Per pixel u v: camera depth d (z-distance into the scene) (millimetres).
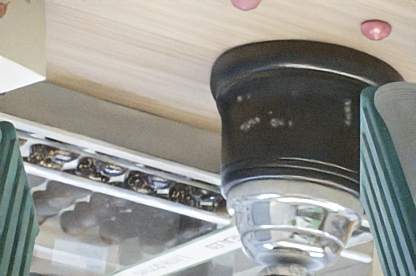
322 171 475
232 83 502
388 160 155
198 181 664
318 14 458
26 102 565
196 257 689
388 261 160
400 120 161
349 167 480
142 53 522
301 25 470
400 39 470
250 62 491
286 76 483
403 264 148
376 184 164
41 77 438
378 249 169
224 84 509
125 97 580
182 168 589
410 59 488
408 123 161
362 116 171
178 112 591
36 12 446
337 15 457
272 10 461
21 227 171
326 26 468
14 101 562
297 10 457
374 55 489
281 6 456
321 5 450
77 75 560
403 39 470
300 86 482
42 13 448
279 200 477
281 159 476
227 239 635
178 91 562
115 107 589
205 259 691
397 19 453
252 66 491
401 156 155
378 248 169
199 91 558
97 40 514
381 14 451
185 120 601
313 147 476
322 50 481
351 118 485
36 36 442
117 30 501
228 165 497
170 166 586
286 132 479
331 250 484
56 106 573
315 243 478
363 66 484
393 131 160
